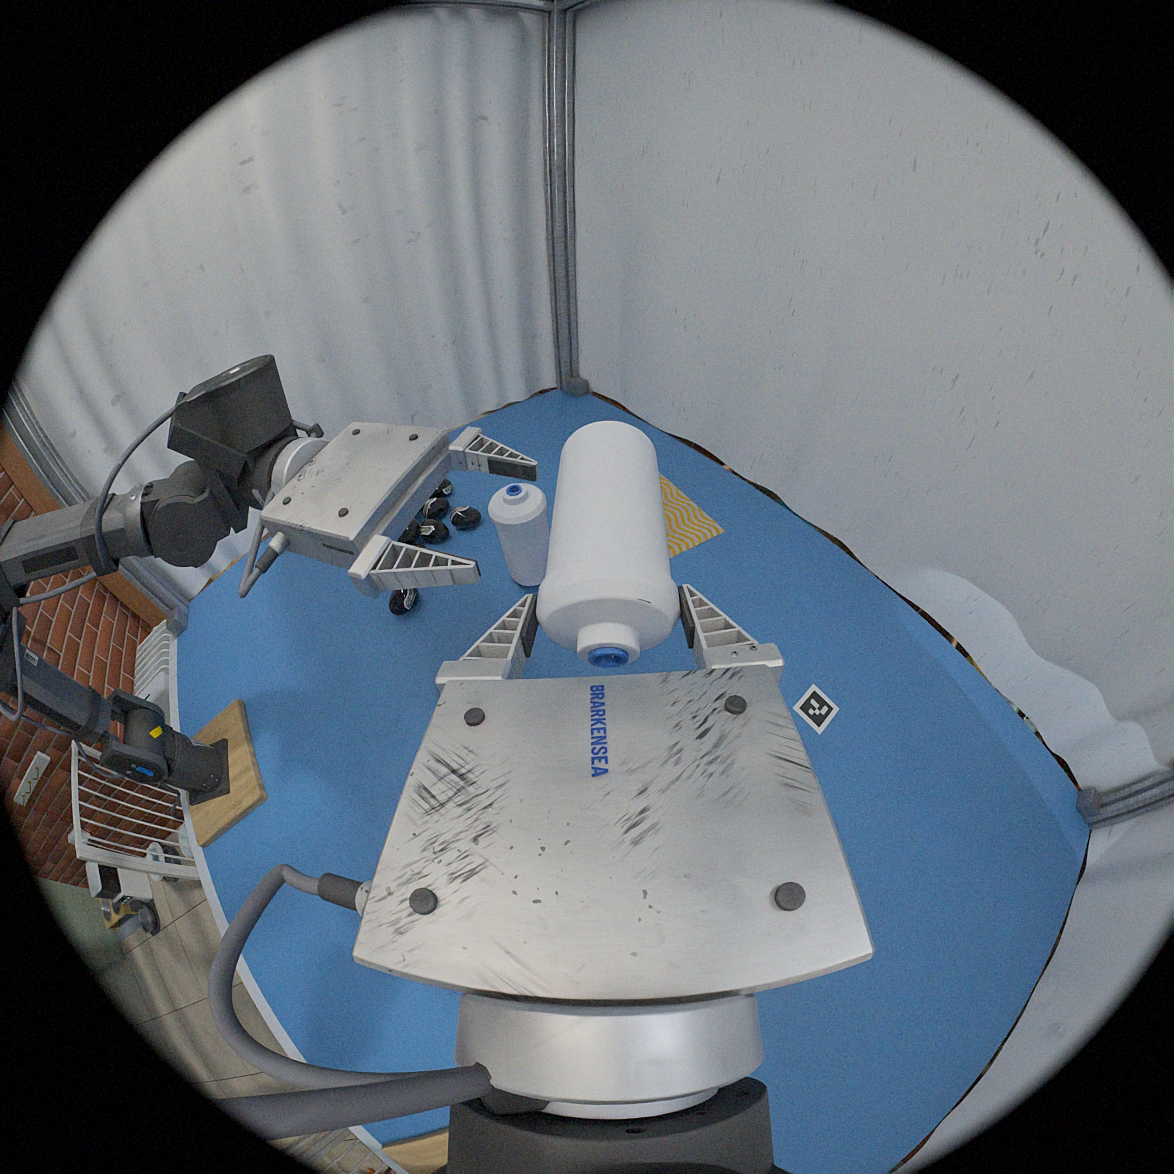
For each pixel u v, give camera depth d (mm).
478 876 63
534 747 92
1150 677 168
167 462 322
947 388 300
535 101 272
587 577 146
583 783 83
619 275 556
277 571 513
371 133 195
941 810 326
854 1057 164
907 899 271
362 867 292
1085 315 108
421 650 443
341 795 334
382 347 507
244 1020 405
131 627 769
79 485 179
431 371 617
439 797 79
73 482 164
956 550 400
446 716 102
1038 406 213
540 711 103
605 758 88
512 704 105
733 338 496
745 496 618
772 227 320
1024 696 375
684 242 415
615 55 173
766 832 68
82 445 161
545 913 57
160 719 229
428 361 597
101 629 577
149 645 717
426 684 419
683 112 231
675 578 514
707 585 509
